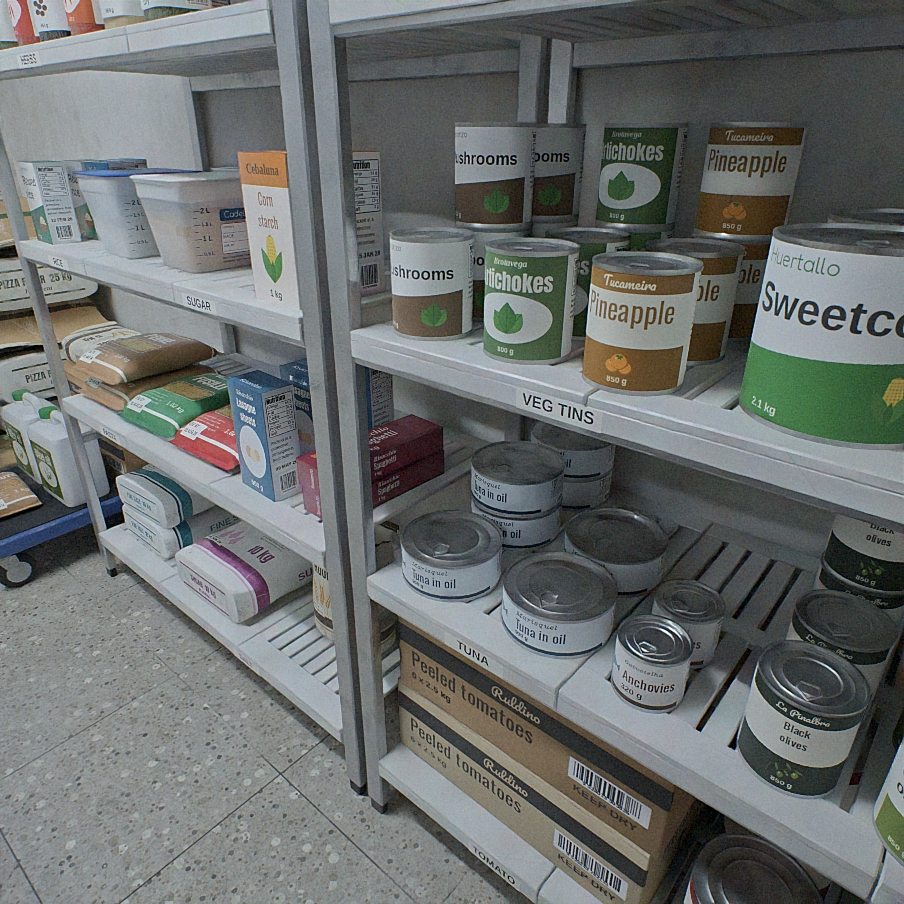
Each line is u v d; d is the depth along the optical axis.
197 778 1.313
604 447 1.125
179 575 1.601
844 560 0.787
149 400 1.491
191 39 0.841
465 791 1.102
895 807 0.604
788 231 0.570
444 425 1.519
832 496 0.510
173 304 1.114
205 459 1.306
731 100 0.921
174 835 1.206
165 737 1.401
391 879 1.137
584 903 0.951
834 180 0.873
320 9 0.690
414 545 0.964
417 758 1.170
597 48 0.985
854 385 0.504
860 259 0.472
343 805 1.261
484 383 0.707
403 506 1.180
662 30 0.882
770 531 1.090
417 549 0.954
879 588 0.770
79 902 1.101
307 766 1.338
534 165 0.825
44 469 1.932
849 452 0.516
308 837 1.204
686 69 0.945
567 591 0.870
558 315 0.691
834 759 0.640
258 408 1.119
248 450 1.195
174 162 1.896
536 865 1.000
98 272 1.257
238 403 1.164
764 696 0.656
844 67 0.827
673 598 0.837
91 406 1.600
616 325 0.606
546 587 0.877
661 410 0.593
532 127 0.786
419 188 1.338
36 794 1.280
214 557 1.532
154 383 1.597
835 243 0.509
